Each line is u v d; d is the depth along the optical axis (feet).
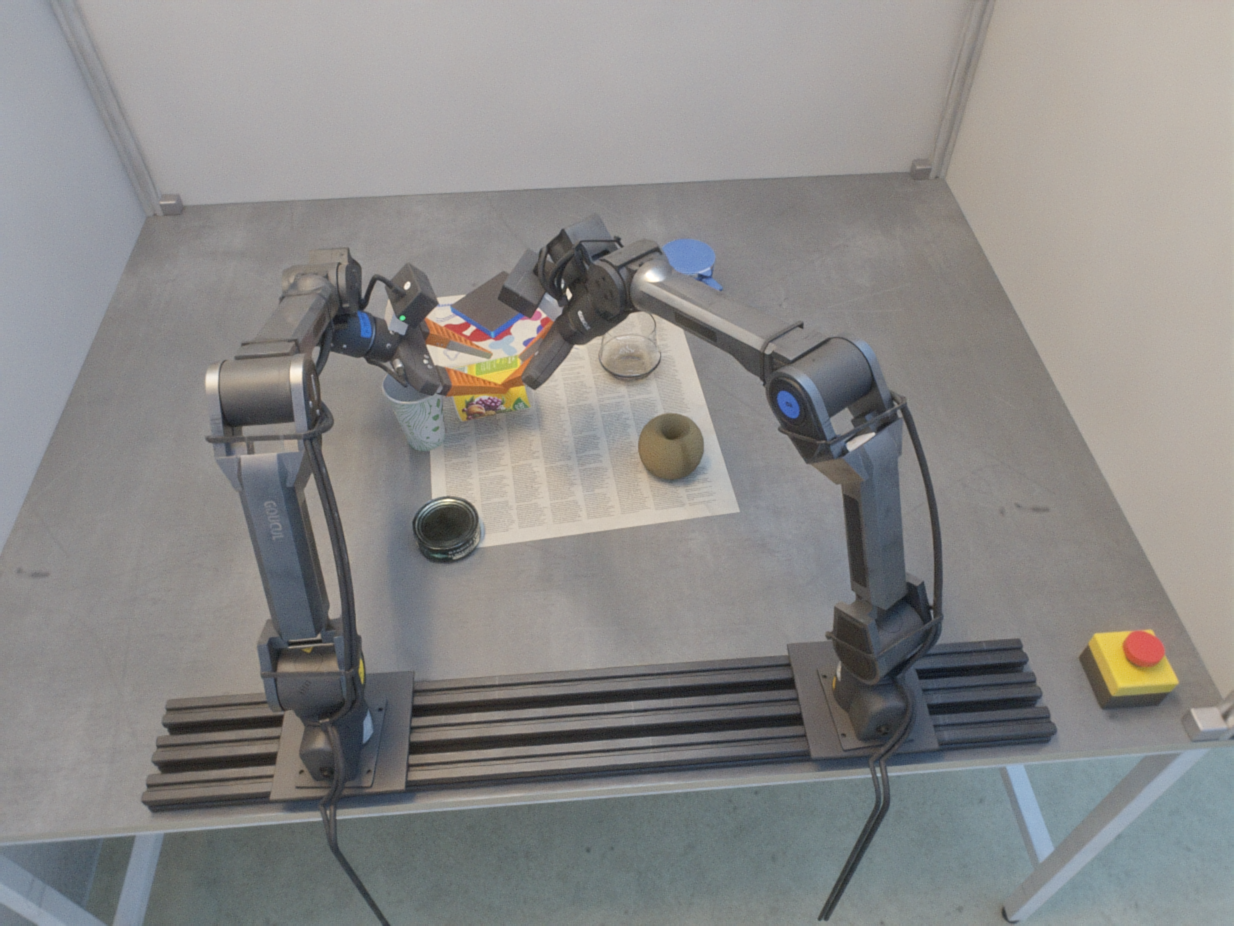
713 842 5.596
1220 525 3.498
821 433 2.630
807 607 3.812
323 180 5.609
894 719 3.199
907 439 4.408
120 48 4.942
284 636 2.880
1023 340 4.855
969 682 3.482
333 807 3.120
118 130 5.198
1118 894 5.398
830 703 3.390
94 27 4.853
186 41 4.942
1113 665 3.440
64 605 3.830
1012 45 4.861
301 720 3.107
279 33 4.948
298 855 5.554
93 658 3.671
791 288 5.135
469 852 5.563
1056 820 5.674
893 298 5.077
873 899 5.385
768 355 2.746
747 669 3.539
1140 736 3.448
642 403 4.566
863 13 5.110
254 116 5.278
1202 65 3.442
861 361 2.678
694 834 5.627
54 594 3.864
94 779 3.356
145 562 3.967
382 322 3.834
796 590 3.865
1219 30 3.343
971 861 5.520
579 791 3.328
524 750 3.316
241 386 2.664
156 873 5.490
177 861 5.534
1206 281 3.493
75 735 3.464
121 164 5.310
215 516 4.125
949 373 4.697
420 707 3.445
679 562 3.958
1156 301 3.798
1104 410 4.221
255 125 5.318
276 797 3.190
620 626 3.757
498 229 5.497
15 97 4.313
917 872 5.480
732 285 5.154
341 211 5.619
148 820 3.260
